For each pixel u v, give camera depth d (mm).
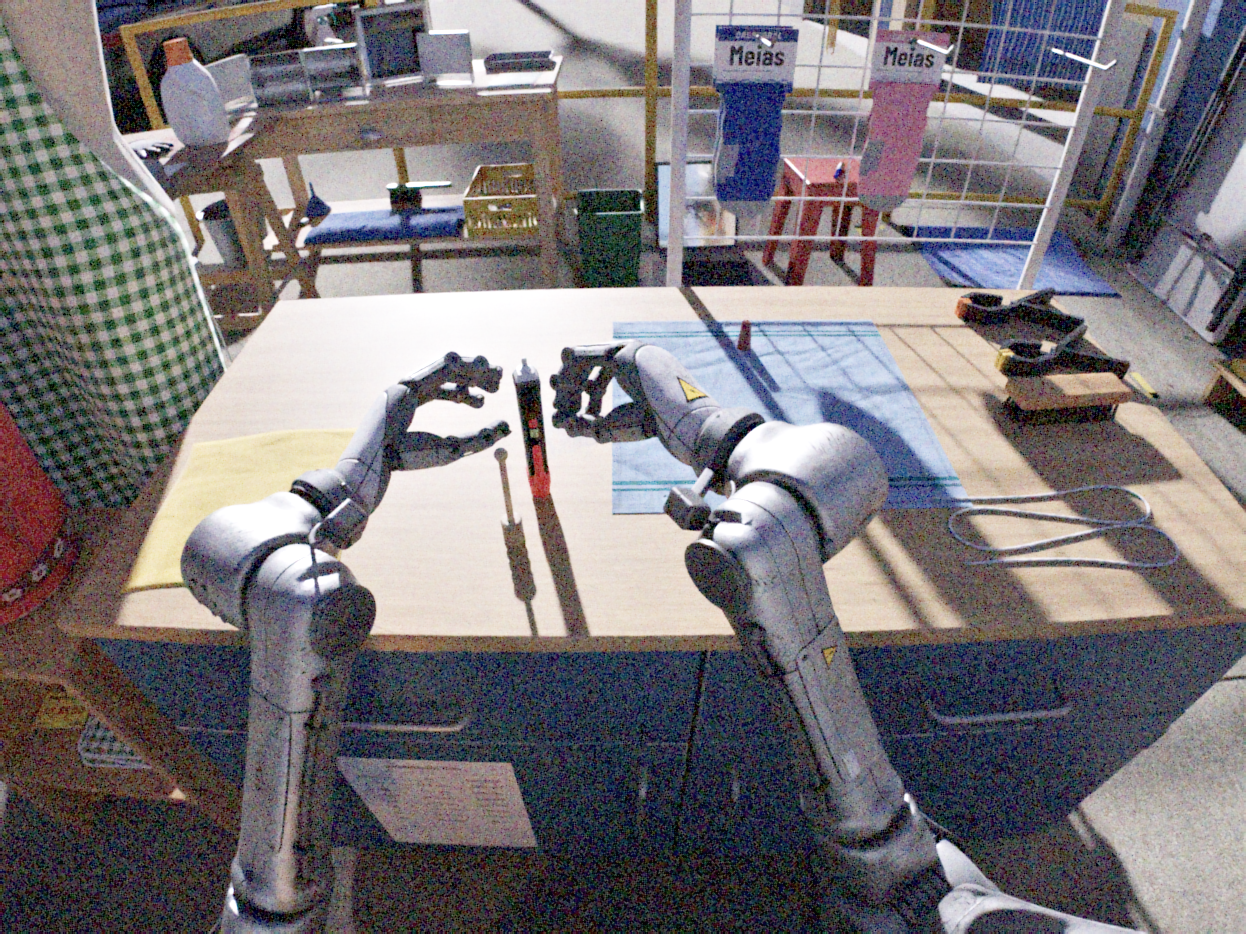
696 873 1032
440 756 716
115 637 569
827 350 848
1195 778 1069
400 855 1061
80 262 701
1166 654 579
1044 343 855
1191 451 687
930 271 2557
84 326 738
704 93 2587
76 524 822
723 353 848
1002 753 714
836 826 431
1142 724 680
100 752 911
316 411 786
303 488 475
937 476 670
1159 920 904
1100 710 651
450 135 2076
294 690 397
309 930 428
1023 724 666
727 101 782
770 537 379
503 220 2453
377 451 504
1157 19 2384
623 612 563
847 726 419
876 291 965
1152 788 1067
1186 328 2238
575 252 2736
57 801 999
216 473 708
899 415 746
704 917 981
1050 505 635
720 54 753
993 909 358
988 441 710
